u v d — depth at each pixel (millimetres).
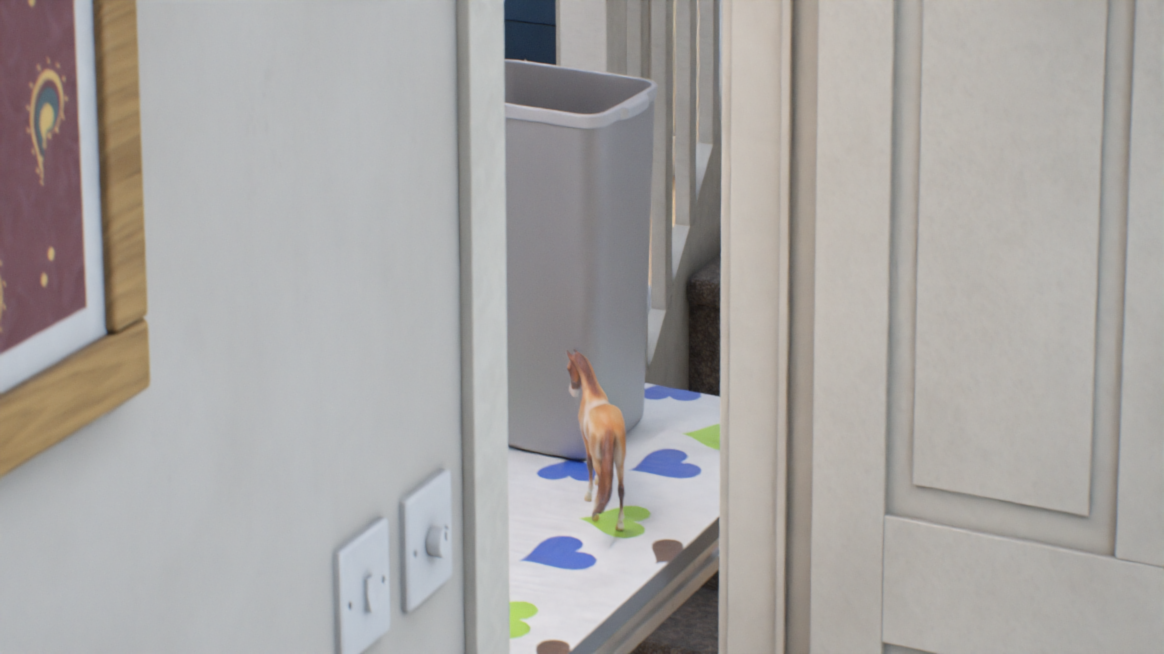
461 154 2789
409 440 2756
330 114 2571
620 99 4331
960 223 3549
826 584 3719
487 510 2882
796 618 3797
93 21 2212
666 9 5505
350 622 2667
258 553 2529
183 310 2388
